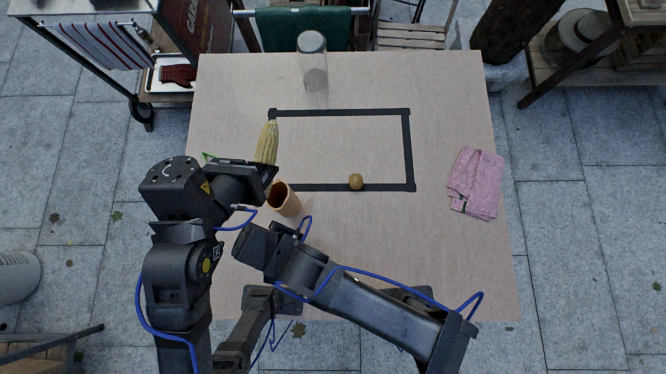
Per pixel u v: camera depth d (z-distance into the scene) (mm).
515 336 1458
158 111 1842
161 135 1798
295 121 911
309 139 894
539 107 1782
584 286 1510
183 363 308
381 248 804
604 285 1509
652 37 1451
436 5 2001
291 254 396
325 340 1476
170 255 293
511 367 1423
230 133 906
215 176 422
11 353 1096
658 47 1412
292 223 828
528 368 1420
